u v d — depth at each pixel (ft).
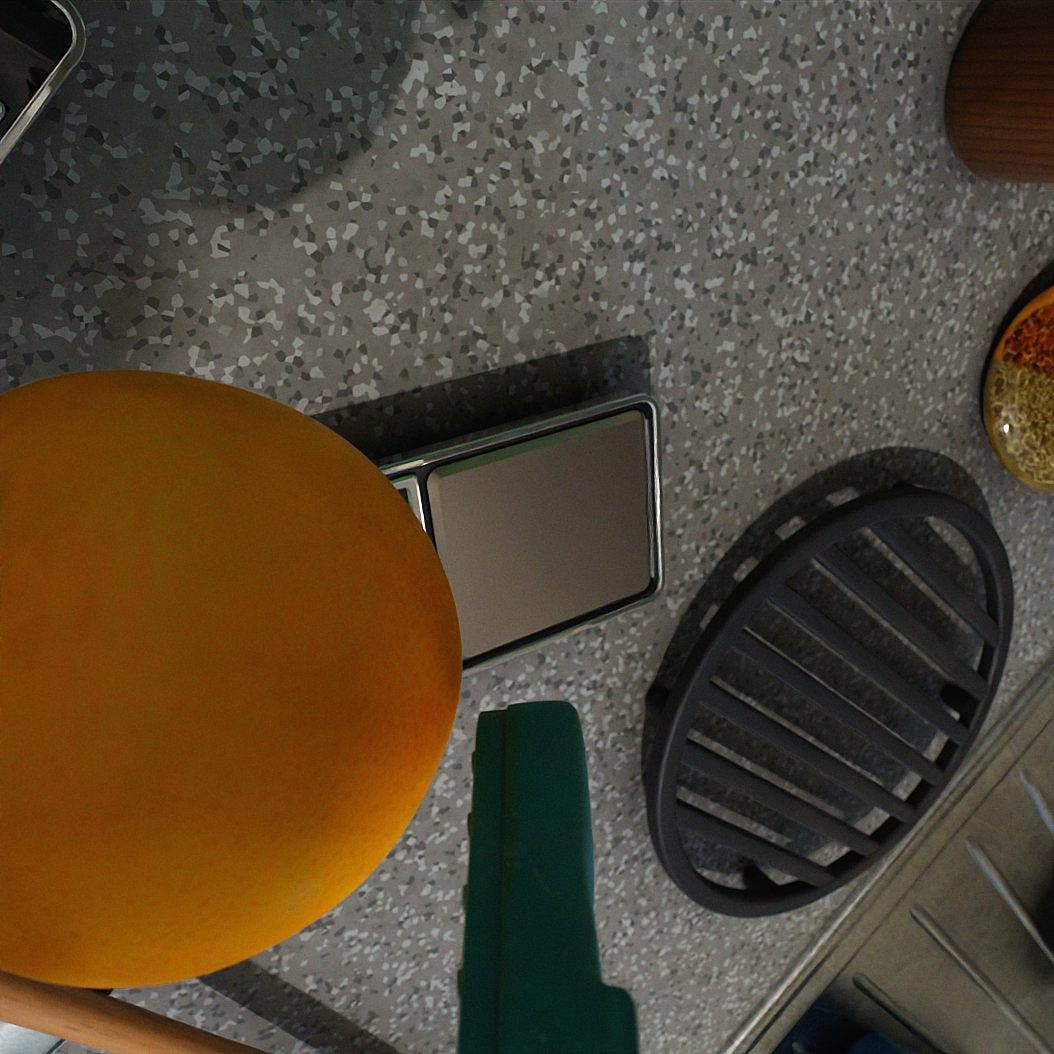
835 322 0.993
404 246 0.734
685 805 1.068
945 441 1.156
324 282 0.714
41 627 0.243
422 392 0.786
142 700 0.248
